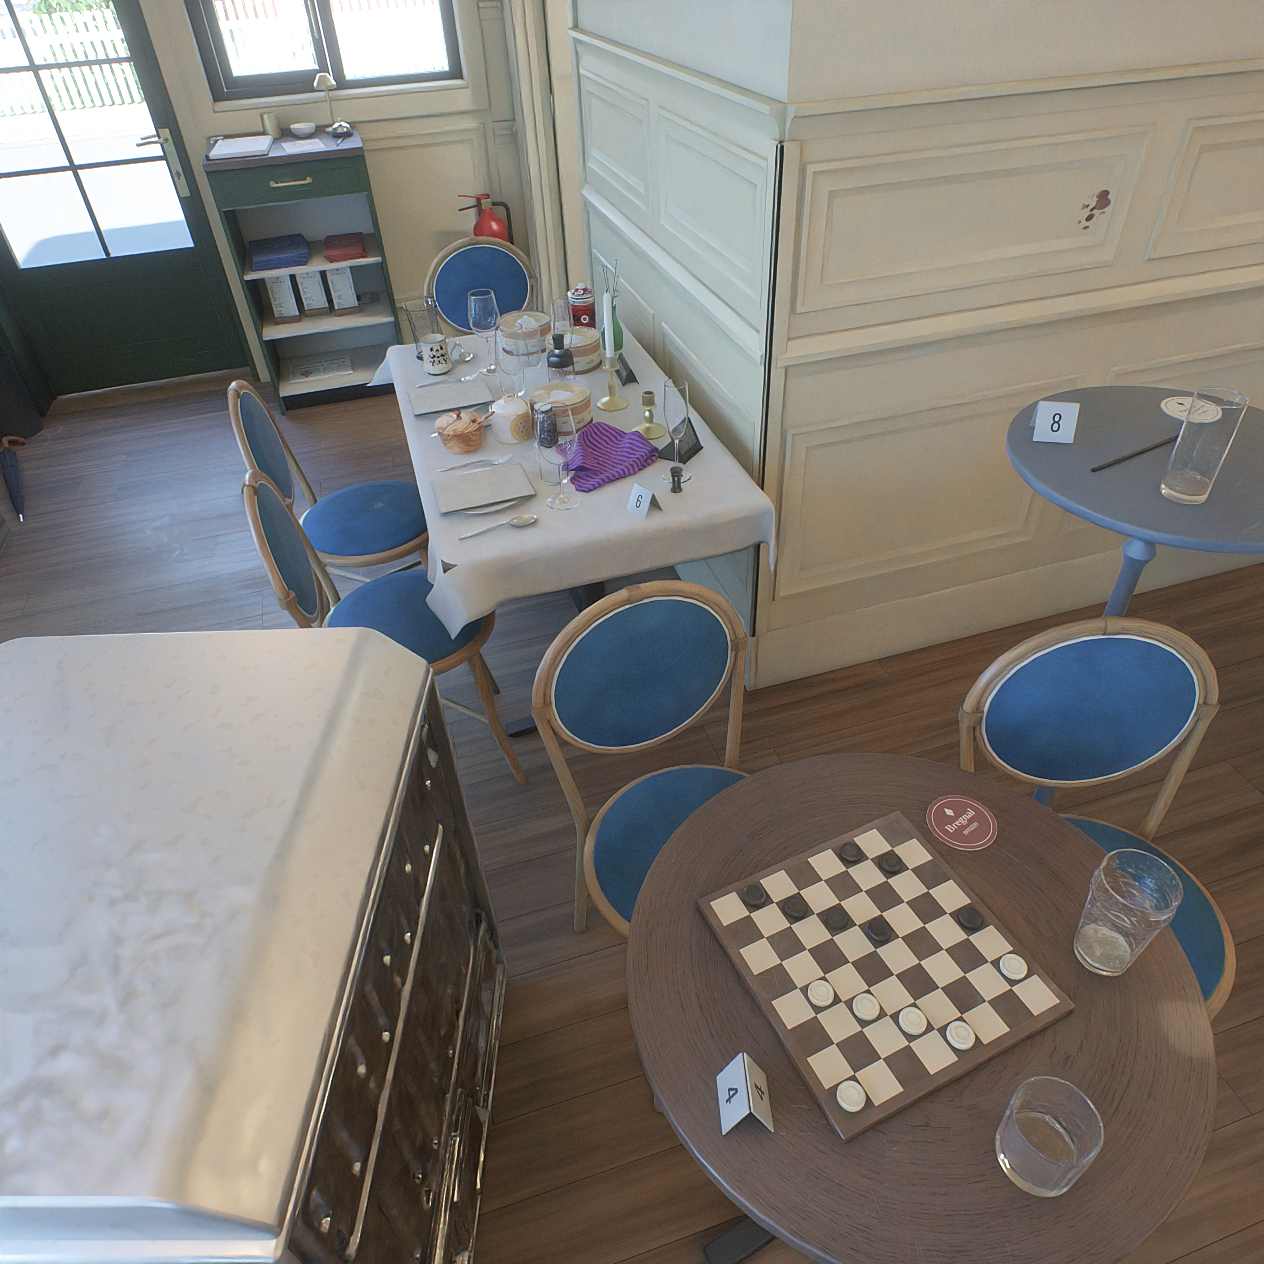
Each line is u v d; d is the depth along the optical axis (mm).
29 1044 794
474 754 2366
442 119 3876
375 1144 1026
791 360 1897
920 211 1807
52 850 961
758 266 1852
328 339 4271
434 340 2470
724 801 1273
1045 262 1959
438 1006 1314
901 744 2332
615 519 1856
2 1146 727
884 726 2384
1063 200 1888
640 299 2712
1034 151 1792
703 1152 918
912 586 2468
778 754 2322
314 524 2384
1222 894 1951
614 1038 1759
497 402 2129
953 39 1622
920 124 1689
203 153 3682
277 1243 747
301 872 944
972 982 1034
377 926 1054
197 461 3712
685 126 2051
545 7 3548
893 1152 910
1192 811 2127
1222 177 1970
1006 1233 851
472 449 2102
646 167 2377
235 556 3145
